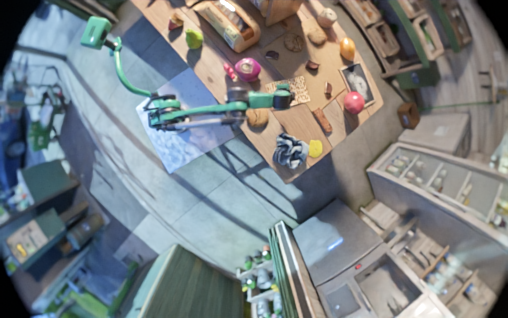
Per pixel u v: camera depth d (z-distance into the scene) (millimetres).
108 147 1240
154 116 376
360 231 1013
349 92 529
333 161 1501
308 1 392
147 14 347
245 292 2002
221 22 350
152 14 353
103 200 1433
